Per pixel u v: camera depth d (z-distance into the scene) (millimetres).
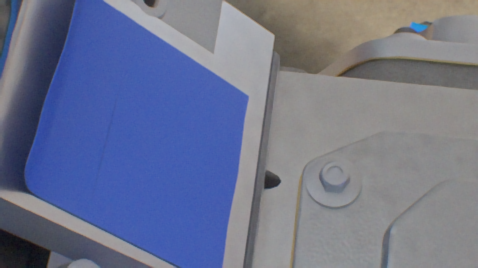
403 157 377
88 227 306
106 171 317
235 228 351
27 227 299
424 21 1658
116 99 328
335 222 364
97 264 316
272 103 385
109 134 322
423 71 412
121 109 328
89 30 328
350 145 380
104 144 319
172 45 355
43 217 296
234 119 365
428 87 403
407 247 351
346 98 401
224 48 374
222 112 362
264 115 379
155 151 334
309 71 1612
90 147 315
